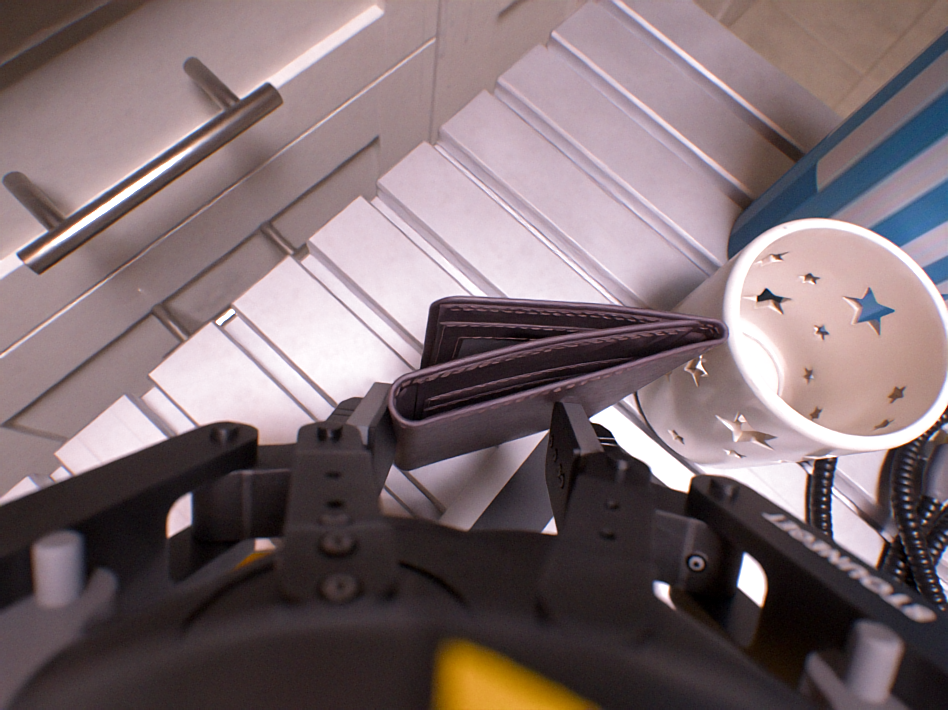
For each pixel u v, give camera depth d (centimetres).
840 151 20.6
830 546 9.2
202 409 22.8
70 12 23.3
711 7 104.6
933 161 17.2
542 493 23.3
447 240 25.9
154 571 9.2
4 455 41.3
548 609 5.8
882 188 18.9
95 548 8.1
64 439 46.6
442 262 26.9
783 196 23.6
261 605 6.7
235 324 25.1
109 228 33.1
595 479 9.5
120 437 22.1
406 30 40.4
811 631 8.4
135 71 28.2
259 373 23.4
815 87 134.5
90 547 8.0
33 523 7.6
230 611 6.5
